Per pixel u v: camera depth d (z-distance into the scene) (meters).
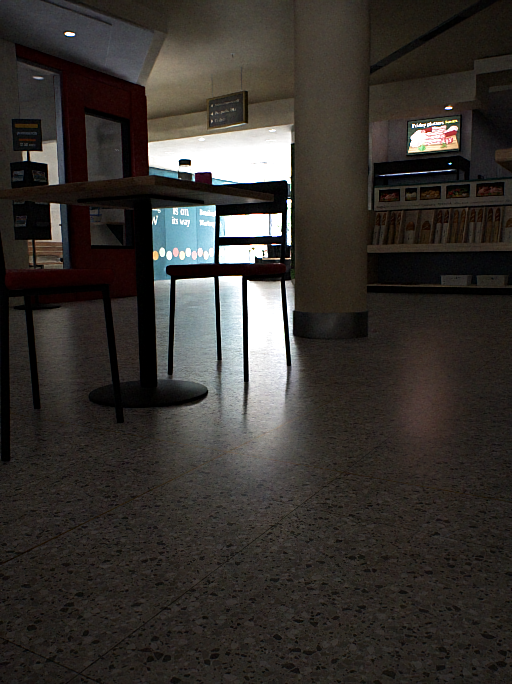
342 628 0.862
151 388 2.308
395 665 0.783
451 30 7.477
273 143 12.096
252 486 1.397
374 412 2.042
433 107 9.273
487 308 5.886
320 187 3.747
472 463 1.535
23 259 6.787
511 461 1.546
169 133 11.487
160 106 11.090
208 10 6.791
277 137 11.489
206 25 7.231
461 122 10.236
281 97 10.550
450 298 7.270
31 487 1.405
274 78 9.418
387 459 1.571
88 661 0.797
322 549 1.094
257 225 17.552
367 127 3.810
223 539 1.136
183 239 14.636
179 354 3.302
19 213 6.305
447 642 0.828
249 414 2.033
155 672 0.774
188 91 10.105
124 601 0.935
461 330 4.211
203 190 1.985
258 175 16.861
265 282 12.247
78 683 0.756
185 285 11.320
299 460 1.571
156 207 2.593
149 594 0.954
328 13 3.599
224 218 16.046
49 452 1.657
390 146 10.940
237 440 1.747
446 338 3.818
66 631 0.861
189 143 12.001
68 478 1.460
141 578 1.001
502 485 1.387
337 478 1.441
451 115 10.363
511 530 1.161
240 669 0.778
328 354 3.249
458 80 9.209
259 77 9.357
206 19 7.048
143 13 6.073
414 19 7.115
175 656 0.805
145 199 2.099
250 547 1.104
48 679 0.764
